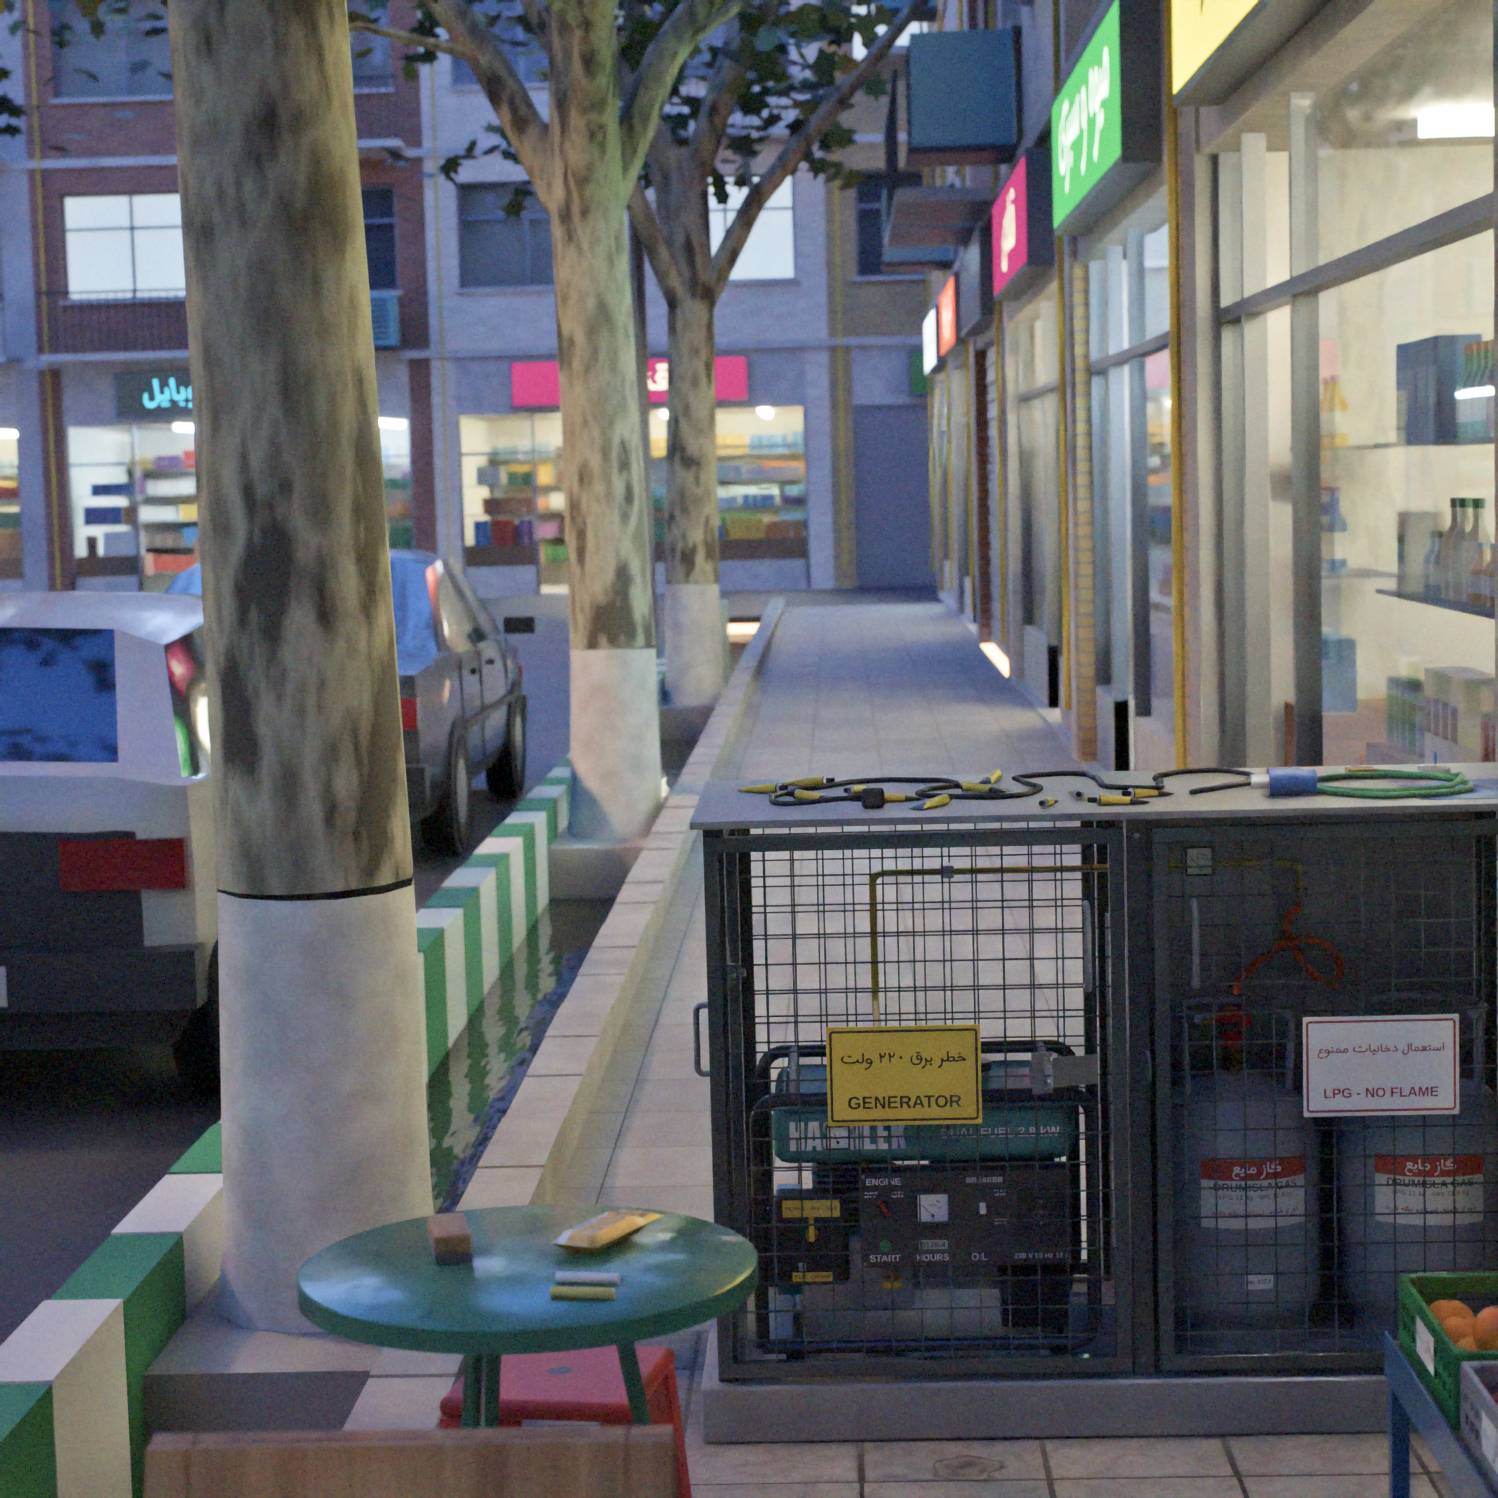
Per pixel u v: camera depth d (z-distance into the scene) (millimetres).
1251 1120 5017
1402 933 5463
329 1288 3357
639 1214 3577
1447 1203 4999
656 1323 3230
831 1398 4931
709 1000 4875
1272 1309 5033
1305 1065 4851
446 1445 2495
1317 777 5167
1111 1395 4915
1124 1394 4914
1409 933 5463
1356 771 5232
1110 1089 5414
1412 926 5461
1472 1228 5011
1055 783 5280
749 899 5476
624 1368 3451
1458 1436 3581
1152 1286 4926
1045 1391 4918
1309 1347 5067
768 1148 5438
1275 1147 4878
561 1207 3701
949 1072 4870
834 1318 4929
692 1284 3332
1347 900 5461
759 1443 4946
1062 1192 5015
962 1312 5334
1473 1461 3491
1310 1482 4684
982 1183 5027
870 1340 5042
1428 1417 3681
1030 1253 5036
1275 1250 4896
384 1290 3342
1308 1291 5075
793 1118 5037
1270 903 5466
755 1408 4936
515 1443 2493
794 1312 5233
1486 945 5405
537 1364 4008
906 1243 5041
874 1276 5149
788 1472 4799
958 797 5067
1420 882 5453
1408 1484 3970
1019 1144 5027
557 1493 2486
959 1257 5041
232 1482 2497
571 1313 3230
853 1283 5151
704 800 5161
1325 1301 4903
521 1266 3429
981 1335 4924
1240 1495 4634
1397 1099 4851
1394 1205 4881
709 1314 3287
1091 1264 5012
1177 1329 5131
